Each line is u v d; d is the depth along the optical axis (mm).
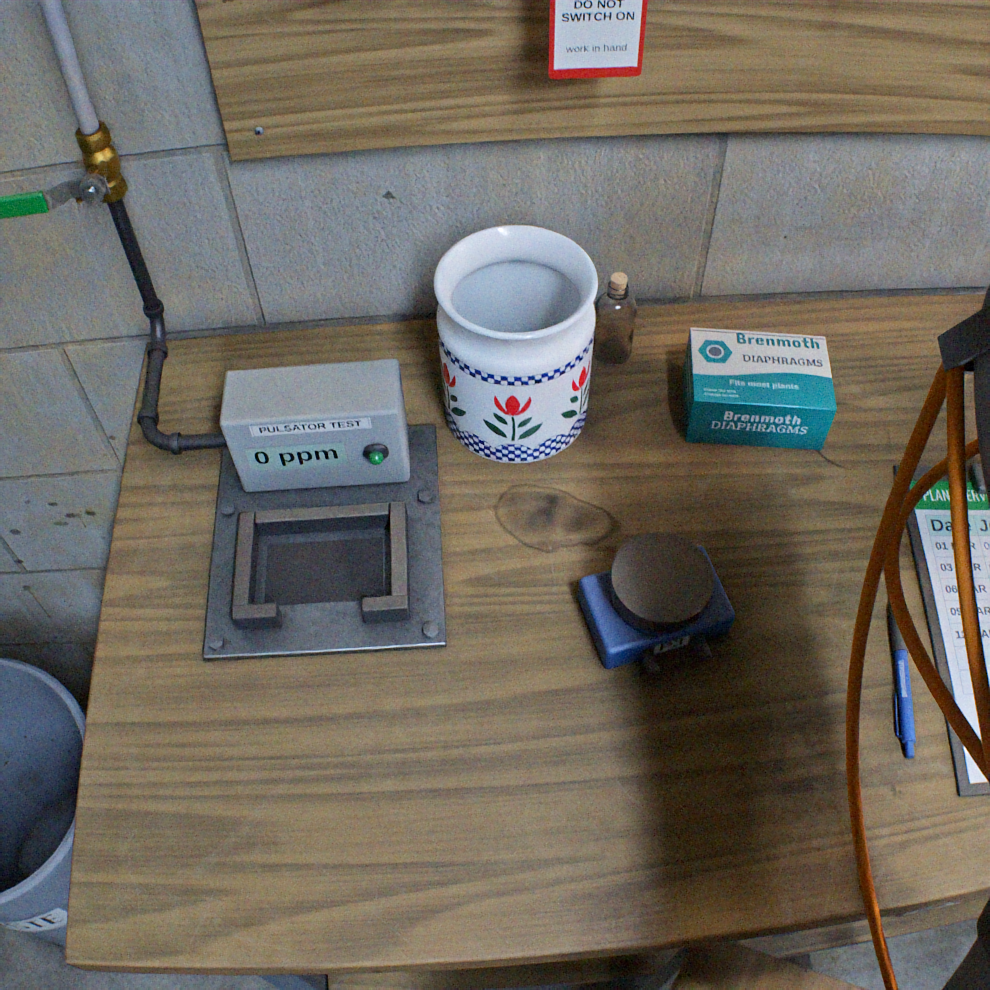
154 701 778
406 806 727
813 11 747
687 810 720
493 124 824
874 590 476
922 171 905
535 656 799
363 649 797
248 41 740
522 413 853
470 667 794
